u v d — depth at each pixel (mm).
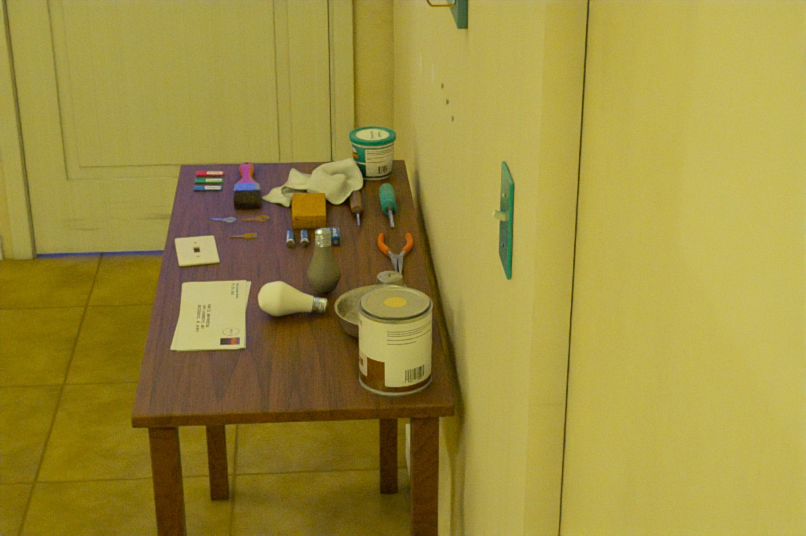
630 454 1181
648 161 1088
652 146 1074
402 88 3846
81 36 4109
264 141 4281
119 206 4333
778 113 785
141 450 3383
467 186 1976
